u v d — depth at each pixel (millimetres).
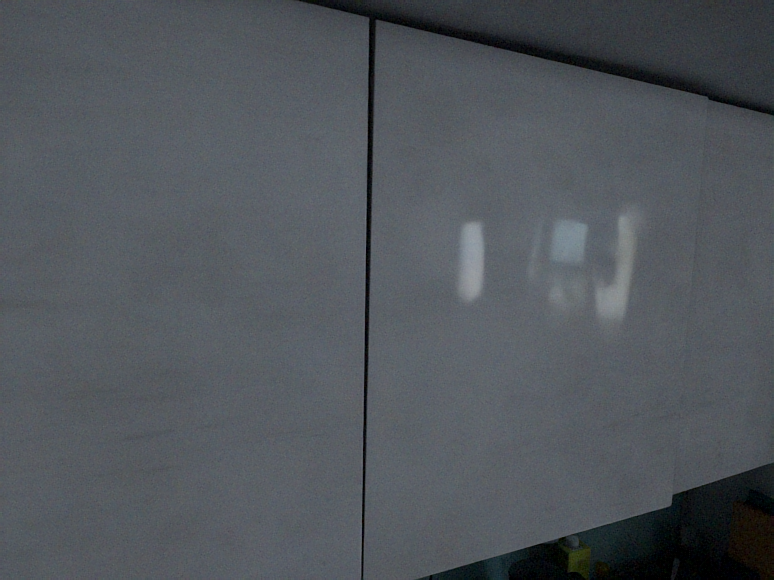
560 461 711
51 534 445
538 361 674
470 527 656
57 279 427
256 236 497
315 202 521
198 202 470
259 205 495
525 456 683
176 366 477
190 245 471
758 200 878
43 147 413
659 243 749
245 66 476
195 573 506
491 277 627
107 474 460
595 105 668
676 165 746
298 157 508
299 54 497
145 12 435
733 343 890
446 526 639
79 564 458
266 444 525
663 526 1393
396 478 600
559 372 692
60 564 451
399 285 574
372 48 540
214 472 504
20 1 396
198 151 465
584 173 672
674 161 743
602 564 1116
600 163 683
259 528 531
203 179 470
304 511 552
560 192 659
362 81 529
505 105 608
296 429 538
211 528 508
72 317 435
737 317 887
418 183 570
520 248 641
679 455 854
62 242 425
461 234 602
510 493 679
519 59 610
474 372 632
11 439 424
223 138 474
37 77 406
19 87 401
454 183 590
